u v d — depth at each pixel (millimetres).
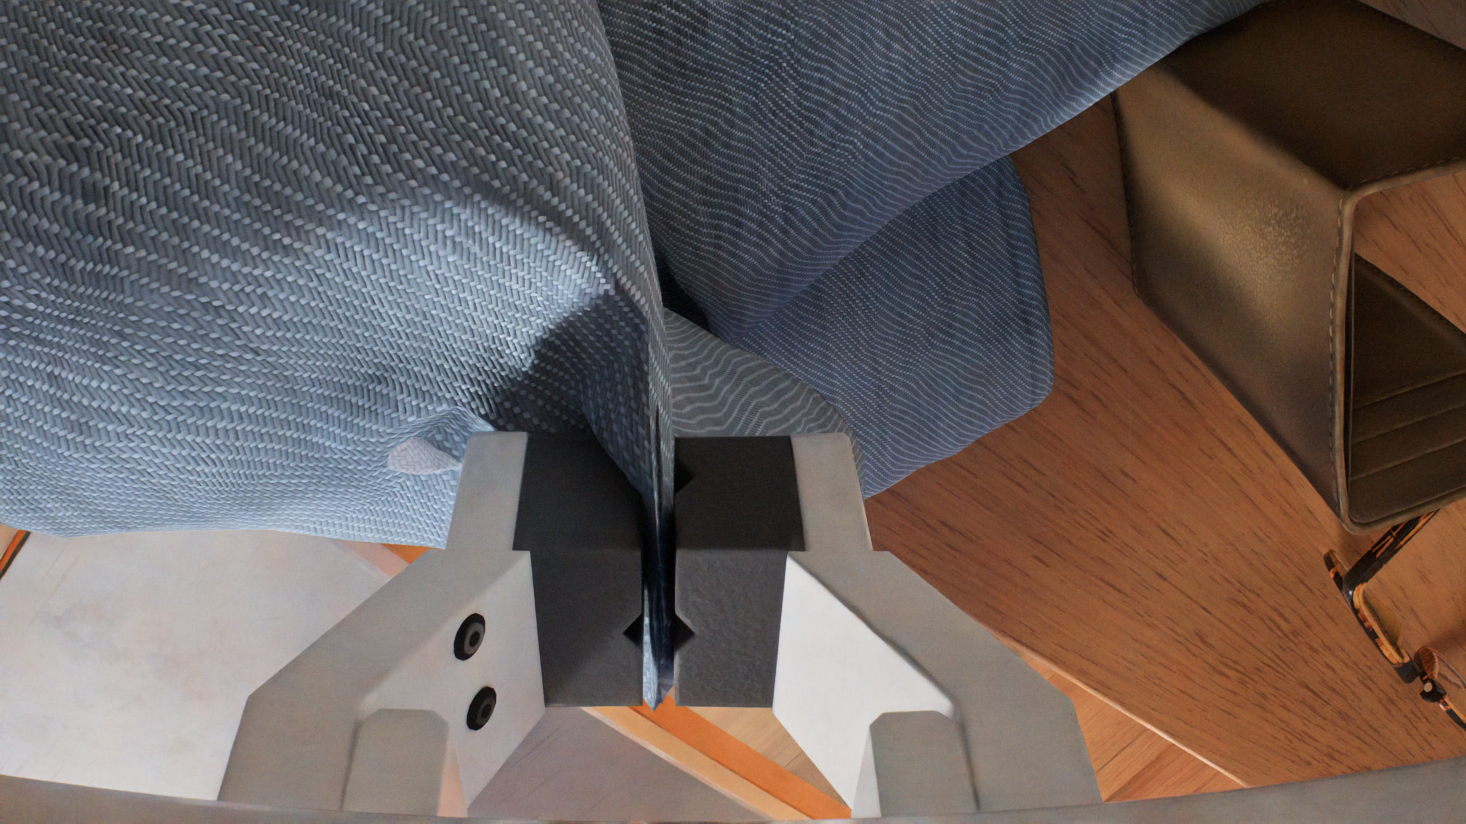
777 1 212
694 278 235
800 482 96
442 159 83
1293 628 372
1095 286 303
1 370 76
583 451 99
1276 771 410
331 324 89
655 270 93
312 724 72
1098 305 306
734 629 94
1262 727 396
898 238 283
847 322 288
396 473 108
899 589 85
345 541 392
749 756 496
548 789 451
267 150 77
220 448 92
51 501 89
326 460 100
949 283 286
